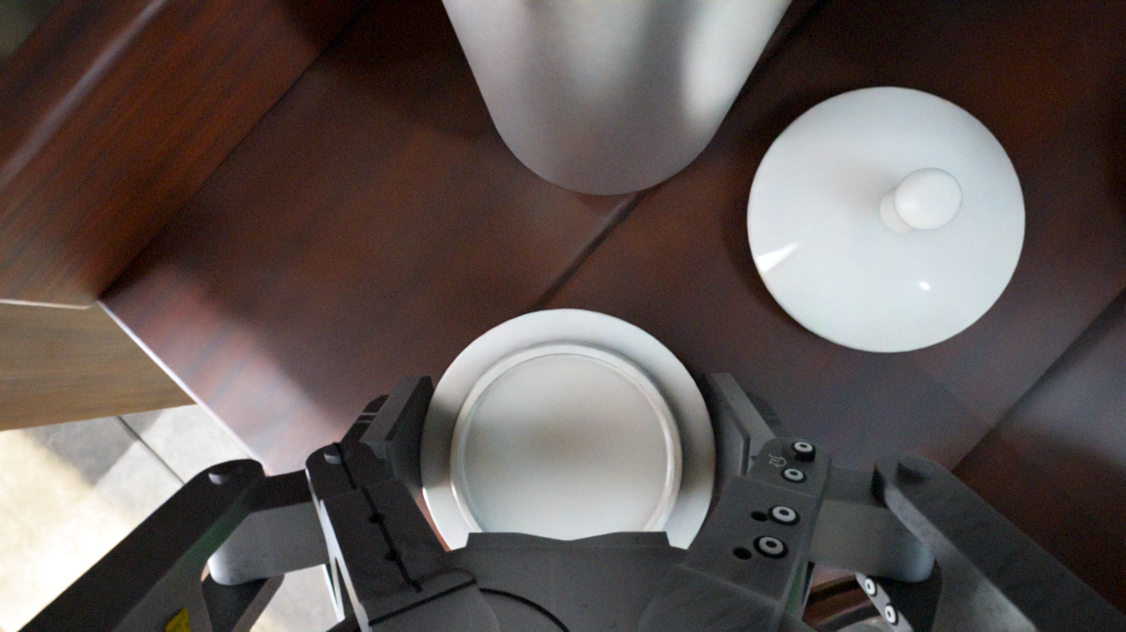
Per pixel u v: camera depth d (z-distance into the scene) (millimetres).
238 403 168
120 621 72
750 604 64
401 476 123
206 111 151
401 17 169
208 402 168
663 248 161
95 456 965
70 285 157
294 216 168
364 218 167
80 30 121
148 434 960
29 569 965
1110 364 153
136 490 958
